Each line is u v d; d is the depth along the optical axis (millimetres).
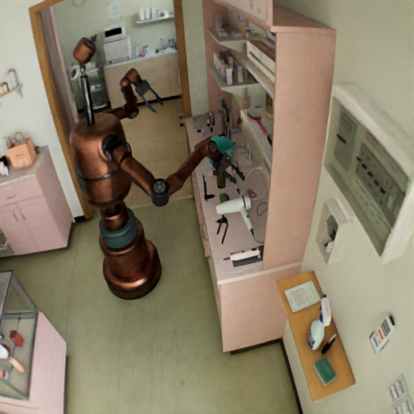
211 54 2271
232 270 1451
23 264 2682
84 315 2271
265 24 796
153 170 3590
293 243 1351
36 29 1812
